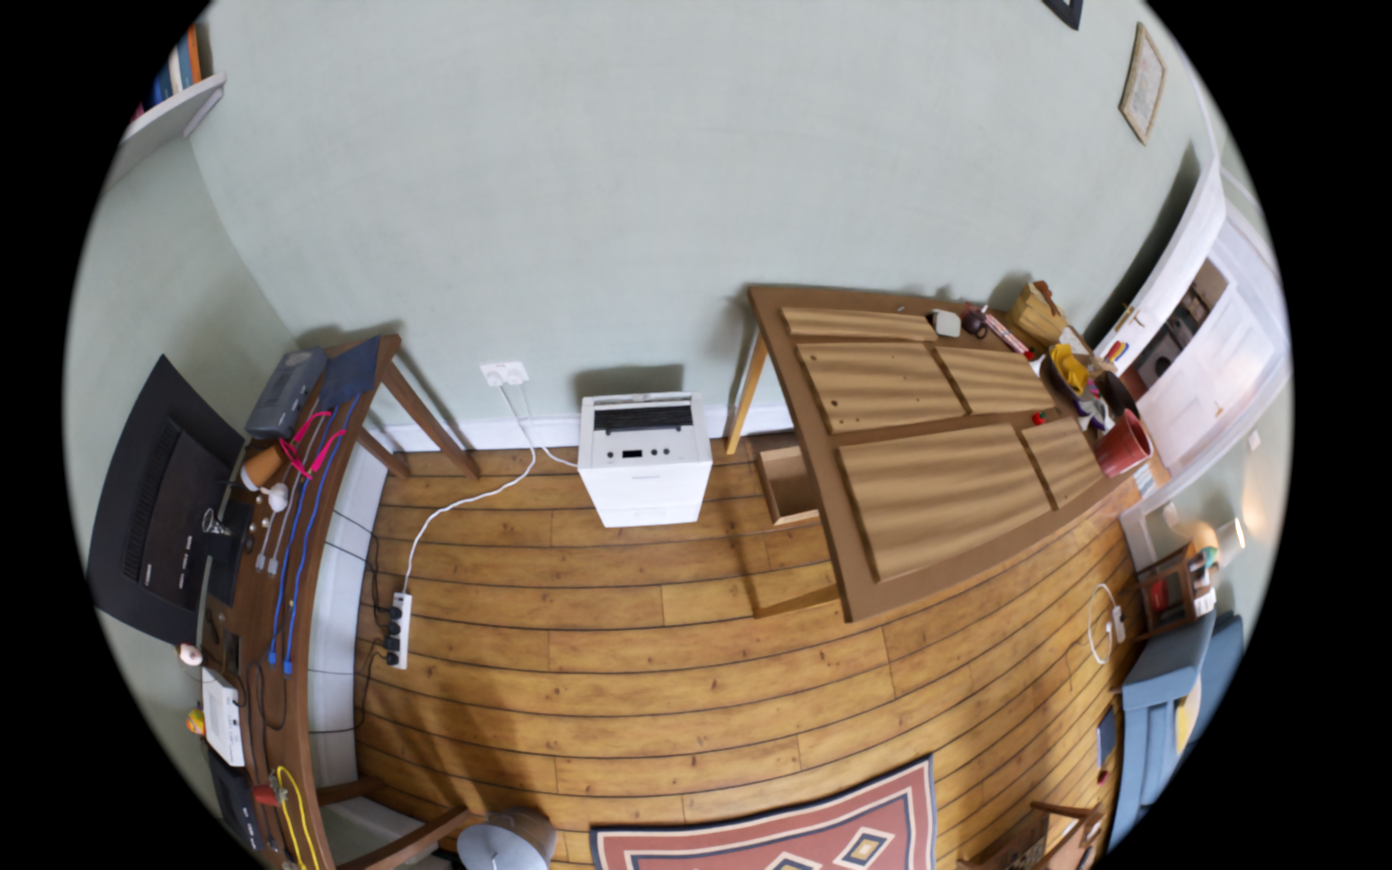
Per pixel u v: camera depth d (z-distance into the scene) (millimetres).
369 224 562
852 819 553
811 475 555
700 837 561
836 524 490
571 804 618
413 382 1009
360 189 490
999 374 692
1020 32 231
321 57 218
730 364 1116
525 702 818
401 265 673
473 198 594
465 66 372
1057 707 594
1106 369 714
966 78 386
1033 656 792
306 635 320
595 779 685
